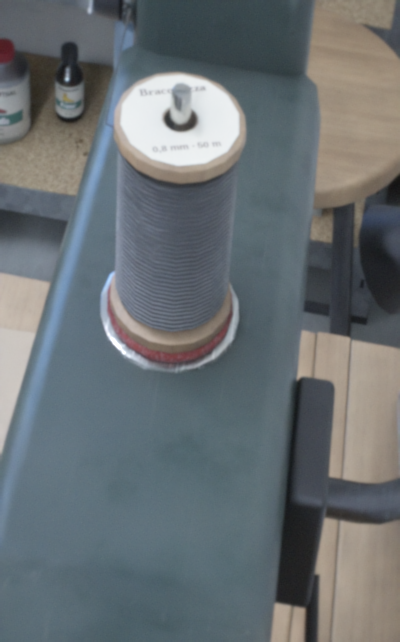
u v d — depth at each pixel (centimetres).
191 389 35.1
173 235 33.2
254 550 31.8
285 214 40.4
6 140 201.5
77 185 197.3
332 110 138.8
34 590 29.5
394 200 220.0
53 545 31.2
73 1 176.2
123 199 33.6
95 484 32.6
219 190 32.9
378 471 81.0
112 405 34.5
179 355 35.4
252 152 42.4
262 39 44.8
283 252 39.3
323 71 143.2
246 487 33.0
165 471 33.1
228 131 33.0
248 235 39.6
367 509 36.9
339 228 139.9
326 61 144.4
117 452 33.4
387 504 36.9
